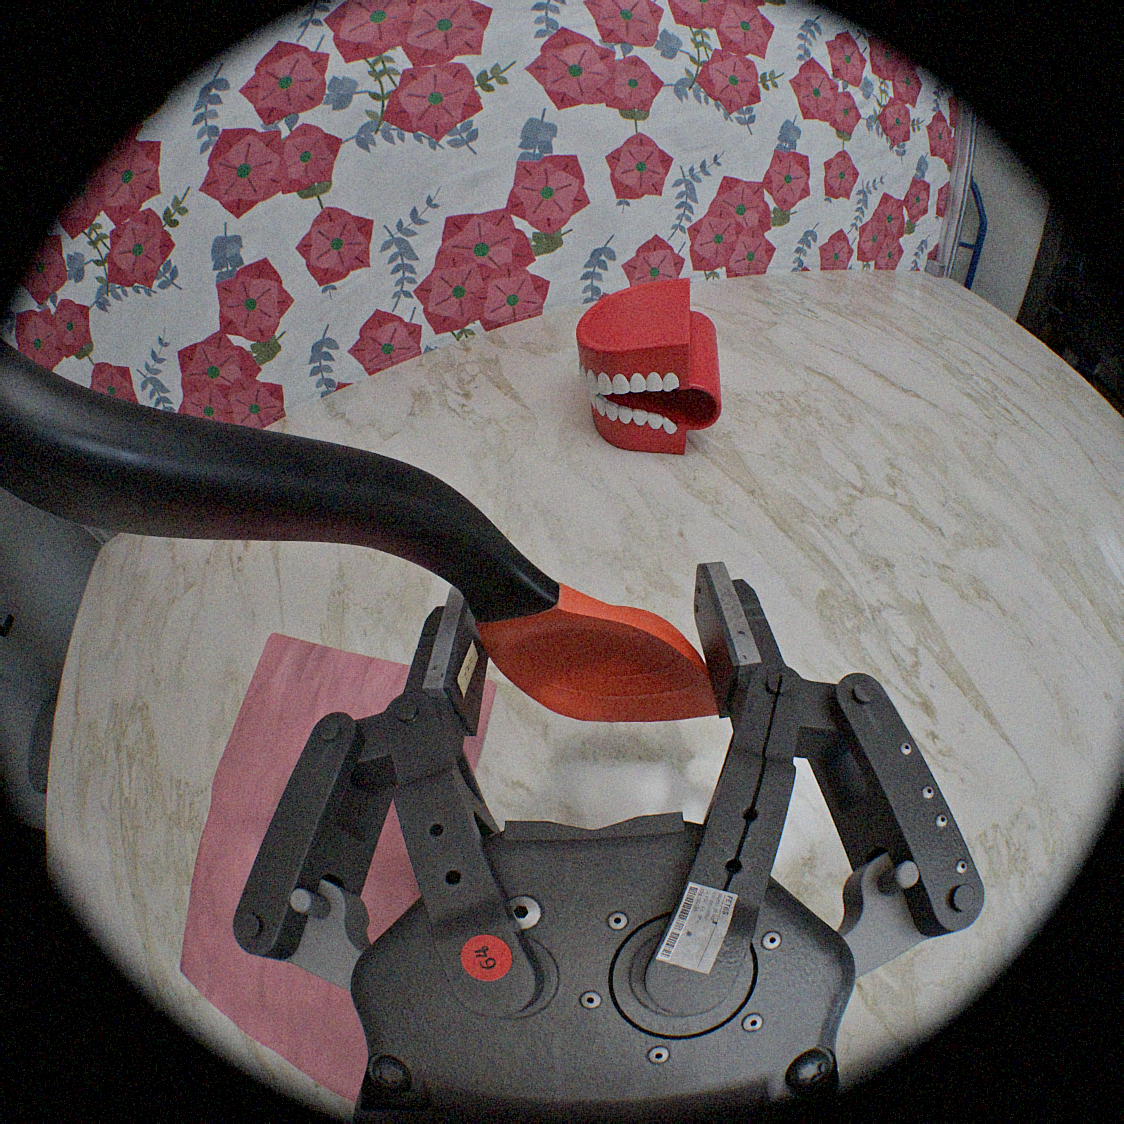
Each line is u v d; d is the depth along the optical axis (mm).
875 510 231
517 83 229
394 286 358
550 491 278
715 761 172
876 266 470
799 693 77
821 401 295
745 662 87
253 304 309
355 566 268
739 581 112
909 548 212
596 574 237
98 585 328
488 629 106
